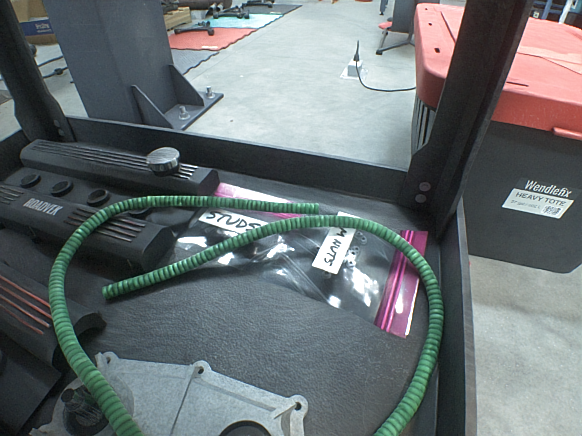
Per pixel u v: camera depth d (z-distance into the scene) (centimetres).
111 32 85.1
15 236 48.0
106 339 35.5
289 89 136.9
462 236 38.6
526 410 43.6
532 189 50.3
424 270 39.6
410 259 41.2
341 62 166.0
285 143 102.3
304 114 118.1
